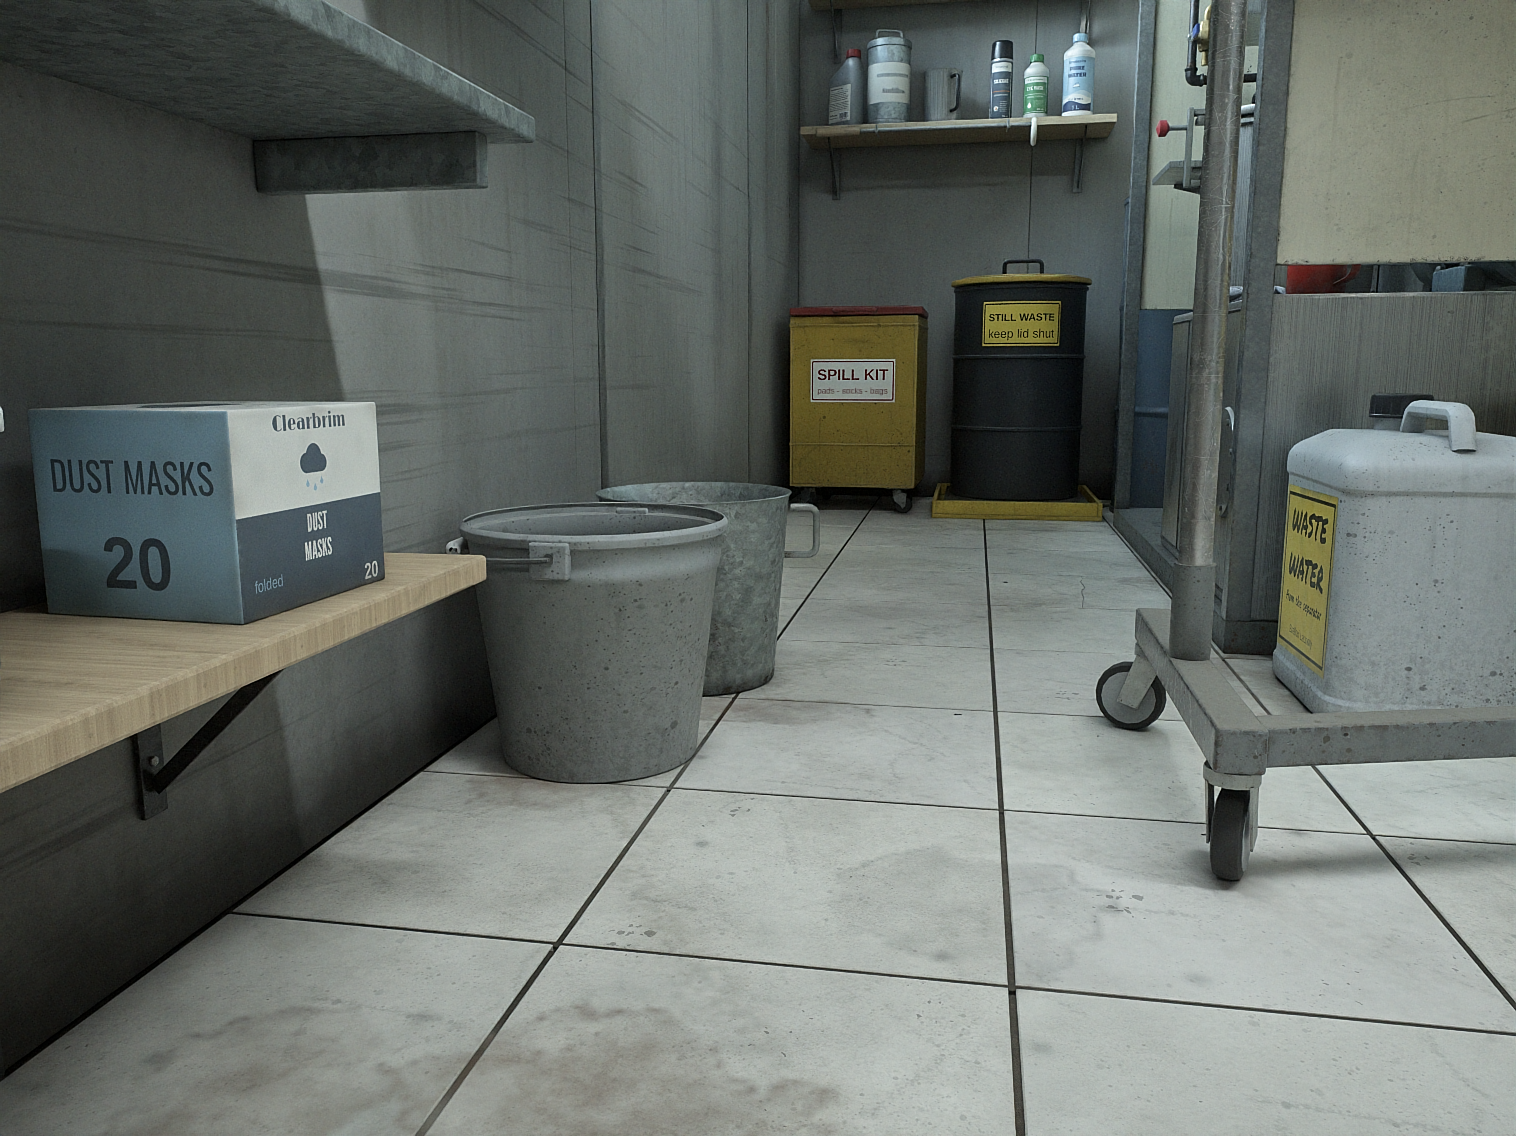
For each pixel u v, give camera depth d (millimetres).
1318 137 1597
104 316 771
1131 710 1357
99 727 500
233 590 652
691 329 2364
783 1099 681
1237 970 824
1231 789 956
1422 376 1616
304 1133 652
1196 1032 748
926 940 869
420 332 1210
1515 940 866
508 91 1417
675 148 2199
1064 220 3577
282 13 595
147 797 816
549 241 1567
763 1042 738
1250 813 932
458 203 1290
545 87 1536
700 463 2476
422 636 1234
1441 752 937
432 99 782
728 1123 659
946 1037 743
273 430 673
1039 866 996
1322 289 1691
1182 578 1111
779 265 3391
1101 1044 735
